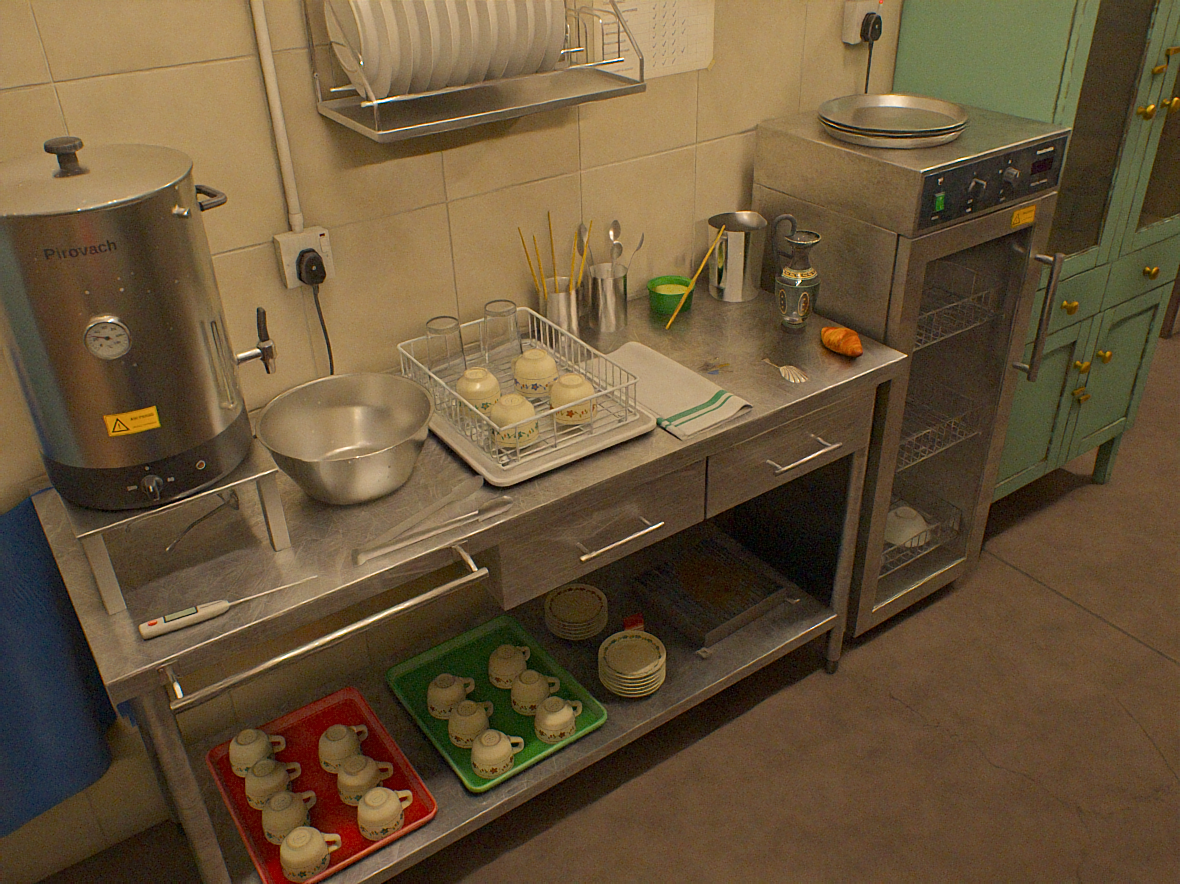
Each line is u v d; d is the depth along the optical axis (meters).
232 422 1.420
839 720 2.321
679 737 2.291
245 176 1.675
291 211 1.725
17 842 1.954
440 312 1.999
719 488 1.847
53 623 1.734
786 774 2.196
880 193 1.957
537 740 2.032
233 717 2.124
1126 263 2.552
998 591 2.686
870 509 2.264
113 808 2.048
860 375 1.939
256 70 1.616
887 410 2.127
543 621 2.335
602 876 1.997
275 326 1.815
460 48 1.574
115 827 2.070
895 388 2.110
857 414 1.997
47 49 1.444
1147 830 2.053
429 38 1.511
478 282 2.021
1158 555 2.797
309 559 1.497
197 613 1.377
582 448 1.736
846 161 2.002
